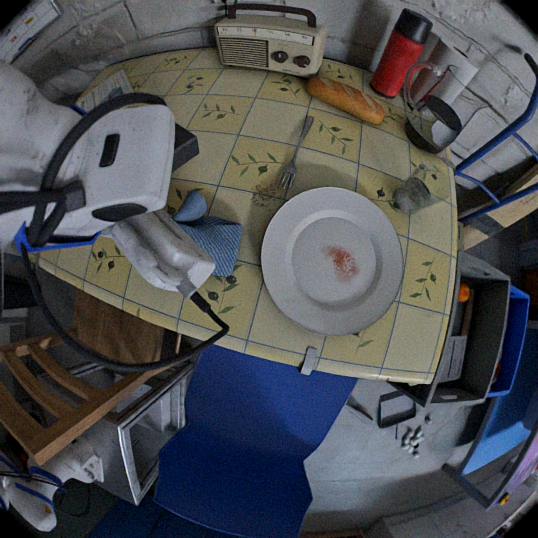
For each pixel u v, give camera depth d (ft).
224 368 2.009
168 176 0.355
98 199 0.292
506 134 0.820
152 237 0.477
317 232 1.185
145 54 1.557
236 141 1.283
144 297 1.177
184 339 3.515
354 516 2.874
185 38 1.390
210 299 1.172
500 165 1.597
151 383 2.734
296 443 1.873
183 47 1.522
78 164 0.268
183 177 1.258
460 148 1.828
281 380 2.022
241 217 1.221
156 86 1.388
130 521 1.703
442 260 1.176
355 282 1.151
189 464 1.341
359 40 1.146
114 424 1.293
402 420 3.154
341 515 2.905
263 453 1.770
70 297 3.622
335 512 2.935
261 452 1.778
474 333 1.703
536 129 0.711
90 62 1.440
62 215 0.261
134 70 1.452
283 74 1.366
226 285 1.180
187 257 0.513
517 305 1.650
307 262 1.167
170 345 3.504
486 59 0.568
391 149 1.270
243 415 1.981
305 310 1.106
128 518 1.759
